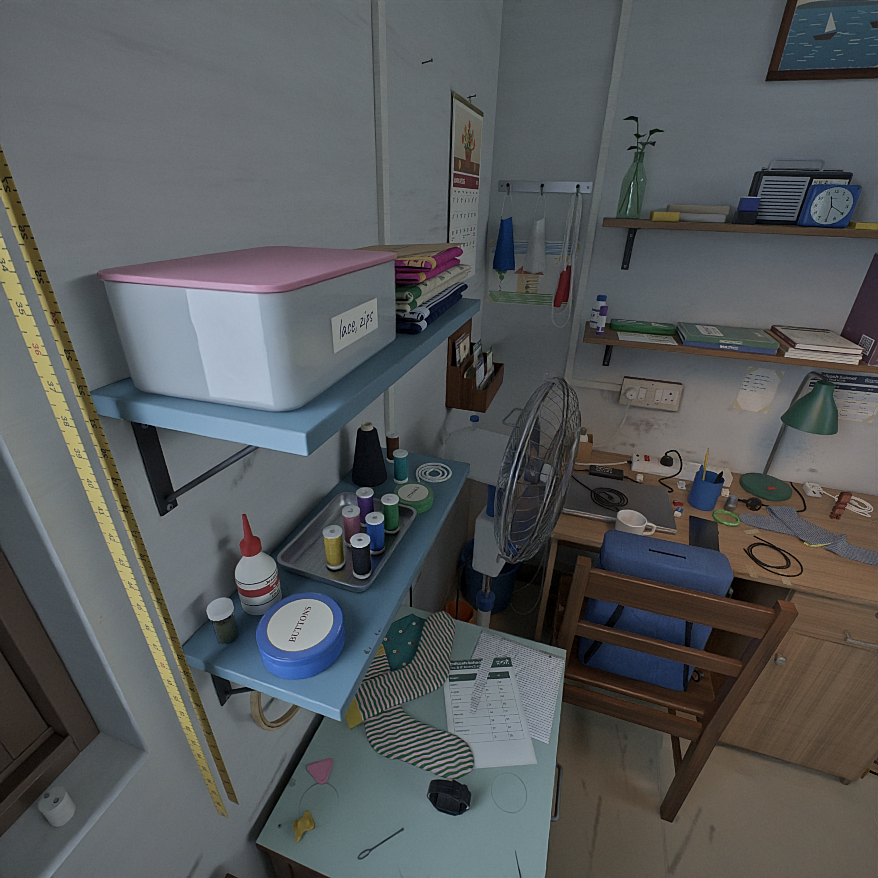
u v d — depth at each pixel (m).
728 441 1.595
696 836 1.291
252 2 0.450
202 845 0.596
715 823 1.320
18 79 0.286
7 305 0.301
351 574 0.601
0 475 0.333
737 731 1.431
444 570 1.780
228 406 0.339
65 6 0.303
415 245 0.656
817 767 1.394
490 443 1.055
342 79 0.615
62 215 0.323
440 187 1.043
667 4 1.172
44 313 0.322
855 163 1.191
